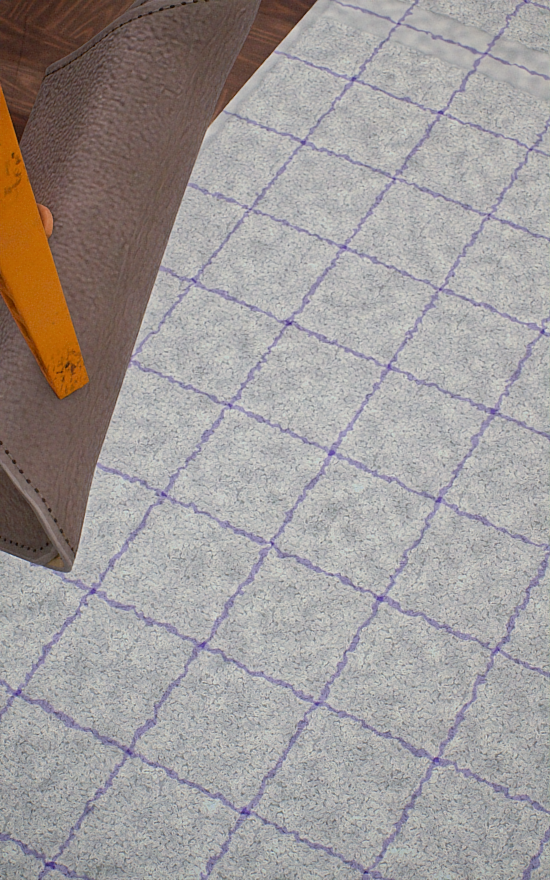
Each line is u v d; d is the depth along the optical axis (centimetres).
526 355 71.2
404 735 60.5
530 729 60.5
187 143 42.4
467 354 71.3
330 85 81.9
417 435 68.8
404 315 72.8
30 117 44.8
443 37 83.9
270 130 80.1
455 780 59.3
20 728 61.1
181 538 66.1
